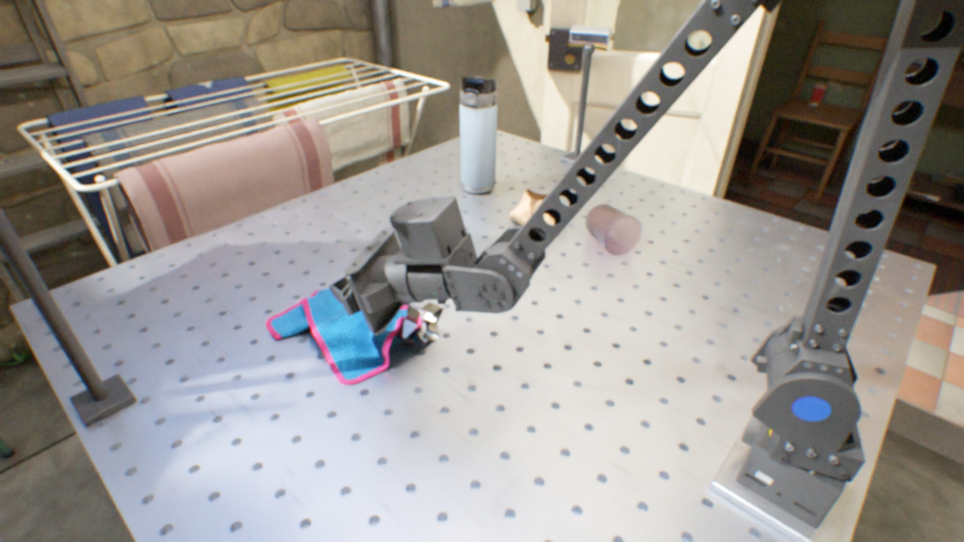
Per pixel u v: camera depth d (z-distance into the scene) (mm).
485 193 1193
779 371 481
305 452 616
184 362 740
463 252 585
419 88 2481
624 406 675
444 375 721
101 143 1162
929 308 2147
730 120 1529
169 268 938
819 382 448
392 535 534
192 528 539
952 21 331
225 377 716
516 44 1998
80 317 823
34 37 1546
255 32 2069
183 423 651
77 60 1685
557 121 1698
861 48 2839
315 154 1220
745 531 537
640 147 1665
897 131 354
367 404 677
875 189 404
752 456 542
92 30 1686
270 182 1159
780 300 862
